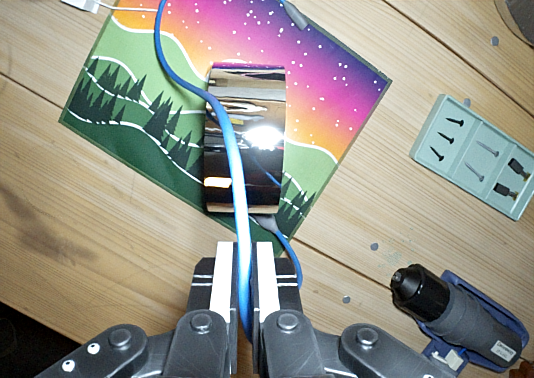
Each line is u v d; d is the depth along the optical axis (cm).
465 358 37.6
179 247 36.5
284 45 32.1
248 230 12.7
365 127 34.4
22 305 37.4
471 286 36.7
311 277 37.9
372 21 32.0
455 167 34.5
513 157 35.4
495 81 33.8
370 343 8.5
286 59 32.4
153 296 37.7
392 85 33.5
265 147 23.8
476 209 36.9
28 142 33.2
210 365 7.9
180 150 33.9
